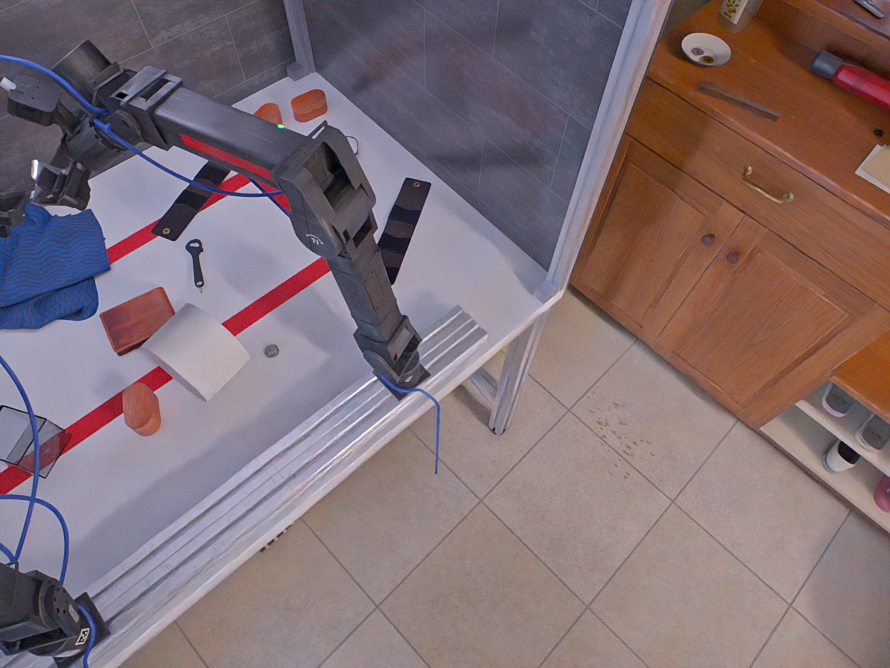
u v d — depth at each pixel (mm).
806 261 1296
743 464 1818
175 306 1081
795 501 1769
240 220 1180
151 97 645
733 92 1243
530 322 1131
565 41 779
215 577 876
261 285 1110
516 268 1152
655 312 1784
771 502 1765
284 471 907
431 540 1674
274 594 1591
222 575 891
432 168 1252
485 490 1748
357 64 1229
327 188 664
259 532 901
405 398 972
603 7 705
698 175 1362
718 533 1715
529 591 1621
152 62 1141
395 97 1193
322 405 1003
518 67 876
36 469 686
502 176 1075
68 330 1049
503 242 1181
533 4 783
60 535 886
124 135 689
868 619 1619
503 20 841
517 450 1809
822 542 1715
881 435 1574
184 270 1119
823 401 1613
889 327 1246
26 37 965
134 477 932
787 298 1398
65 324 1055
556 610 1601
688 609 1615
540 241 1107
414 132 1219
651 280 1711
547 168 965
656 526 1718
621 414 1879
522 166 1012
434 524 1695
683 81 1258
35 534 885
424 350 1015
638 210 1574
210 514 872
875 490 1701
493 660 1538
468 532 1689
